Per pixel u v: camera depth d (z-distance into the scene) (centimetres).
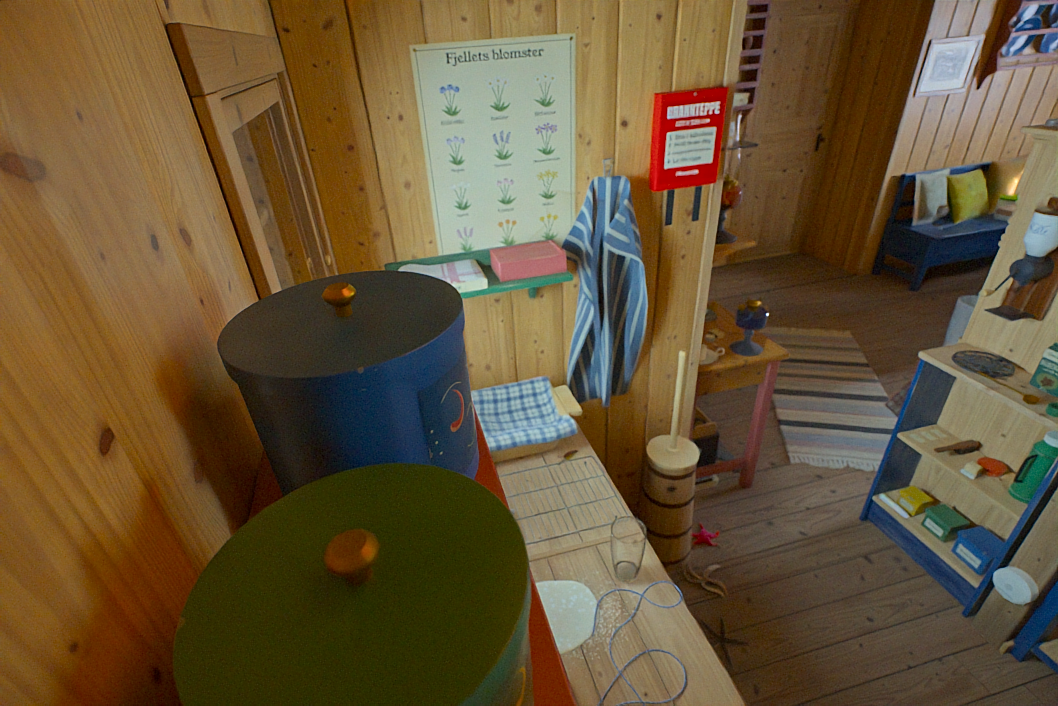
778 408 307.6
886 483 226.0
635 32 140.9
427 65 133.2
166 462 33.6
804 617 201.0
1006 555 178.4
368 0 124.0
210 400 42.2
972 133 412.7
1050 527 161.9
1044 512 162.8
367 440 36.4
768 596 209.2
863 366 337.7
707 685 102.7
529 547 136.0
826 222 476.2
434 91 136.4
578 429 174.9
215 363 44.8
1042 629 172.7
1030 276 163.6
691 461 196.7
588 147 153.0
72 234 28.1
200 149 51.9
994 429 192.2
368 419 35.7
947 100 392.5
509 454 162.2
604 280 169.6
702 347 216.4
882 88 401.3
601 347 184.7
